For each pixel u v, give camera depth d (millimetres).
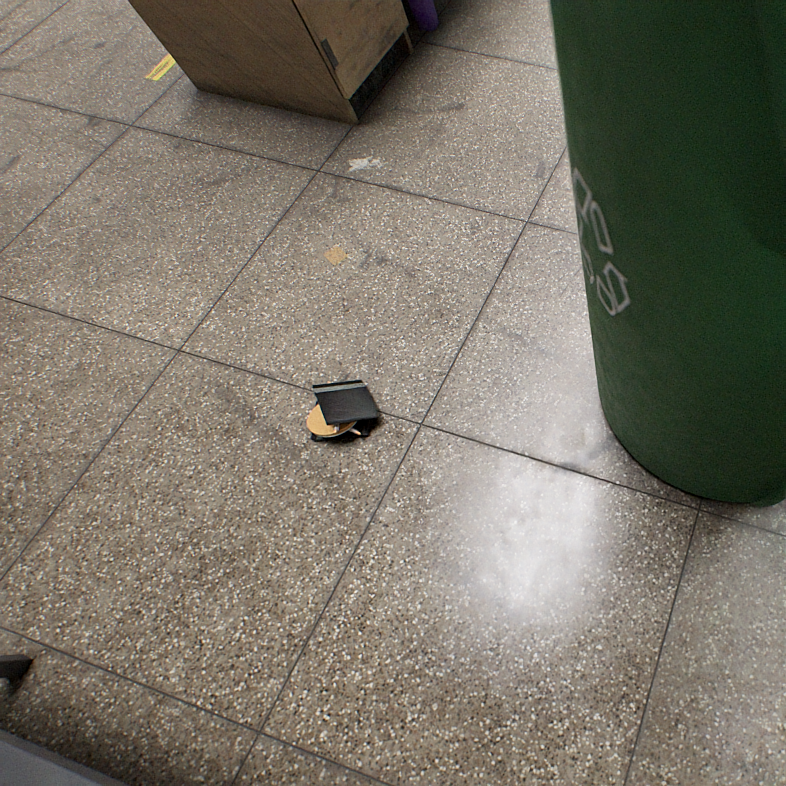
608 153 323
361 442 876
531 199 1094
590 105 311
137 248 1050
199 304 993
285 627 761
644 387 565
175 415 900
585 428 883
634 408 649
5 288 1013
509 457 863
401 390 915
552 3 309
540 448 869
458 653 745
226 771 690
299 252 1042
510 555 799
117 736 708
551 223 1067
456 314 979
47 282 1018
